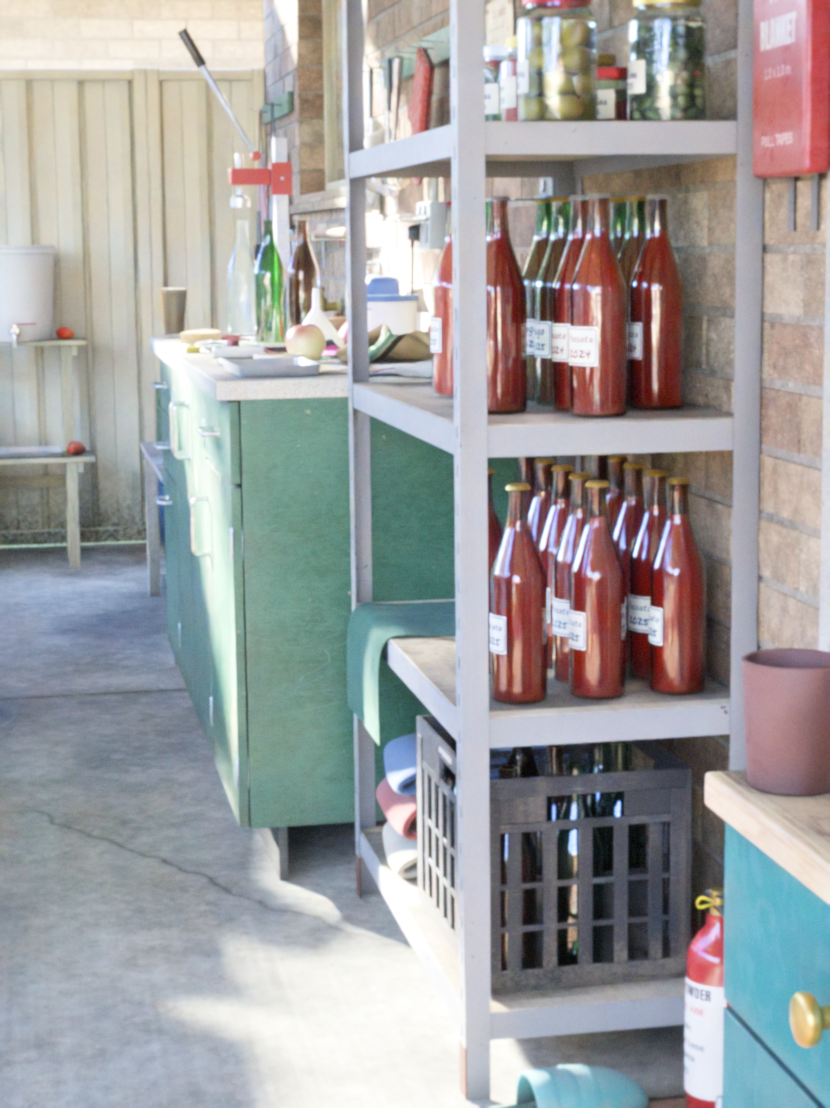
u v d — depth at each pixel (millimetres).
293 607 3593
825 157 2373
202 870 3727
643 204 3118
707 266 2840
